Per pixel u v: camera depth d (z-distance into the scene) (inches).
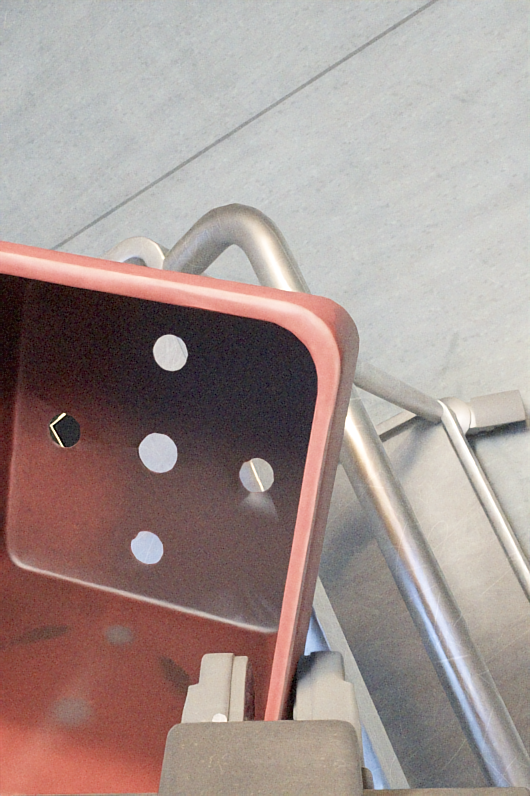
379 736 20.28
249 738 6.72
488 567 45.92
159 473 15.90
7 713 14.16
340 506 49.04
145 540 23.16
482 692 18.03
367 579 48.03
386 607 47.50
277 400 15.11
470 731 18.00
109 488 16.21
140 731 14.07
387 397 40.19
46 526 16.71
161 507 16.01
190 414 15.55
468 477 46.80
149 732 14.07
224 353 15.19
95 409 16.00
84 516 16.46
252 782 6.35
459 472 47.02
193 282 8.53
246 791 6.28
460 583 46.31
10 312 15.78
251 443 15.38
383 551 19.15
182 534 16.01
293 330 8.11
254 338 15.01
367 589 47.97
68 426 24.01
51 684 14.72
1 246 9.15
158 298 8.36
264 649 15.66
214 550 15.91
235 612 16.05
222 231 21.61
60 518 16.60
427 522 47.29
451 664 18.23
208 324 15.17
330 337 8.05
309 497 8.36
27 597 16.40
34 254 8.90
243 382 15.21
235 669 9.30
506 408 48.95
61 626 15.85
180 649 15.58
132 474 16.04
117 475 16.12
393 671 46.96
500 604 45.49
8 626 15.80
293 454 15.22
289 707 9.38
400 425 47.90
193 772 6.45
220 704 8.79
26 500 16.72
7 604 16.24
